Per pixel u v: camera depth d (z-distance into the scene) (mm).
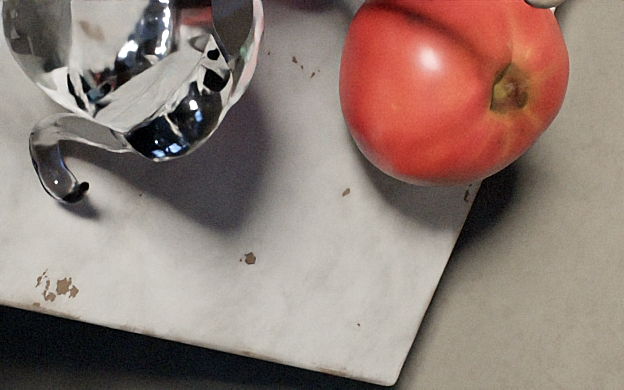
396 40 316
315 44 352
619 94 437
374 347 406
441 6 318
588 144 442
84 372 637
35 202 315
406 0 321
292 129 357
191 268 351
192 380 572
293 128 357
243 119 346
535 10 327
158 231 340
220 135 343
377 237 391
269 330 376
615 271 421
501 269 457
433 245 407
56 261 324
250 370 544
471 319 461
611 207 428
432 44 313
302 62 352
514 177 463
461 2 319
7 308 710
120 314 341
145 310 346
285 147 358
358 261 389
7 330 704
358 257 389
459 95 315
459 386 457
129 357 612
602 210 431
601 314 421
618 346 413
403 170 331
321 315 387
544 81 330
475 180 339
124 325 344
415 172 330
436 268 412
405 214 395
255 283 367
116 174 327
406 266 403
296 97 354
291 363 387
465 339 461
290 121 356
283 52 347
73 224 324
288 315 379
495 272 458
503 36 320
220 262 357
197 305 356
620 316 415
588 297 426
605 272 424
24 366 681
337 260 384
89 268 331
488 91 320
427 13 317
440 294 475
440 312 473
